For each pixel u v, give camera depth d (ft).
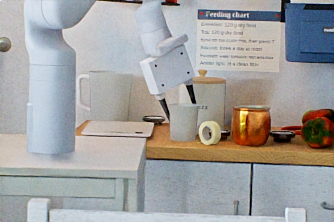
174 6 8.342
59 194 5.466
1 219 8.728
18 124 8.598
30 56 5.913
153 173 7.147
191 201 7.150
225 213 7.140
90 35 8.437
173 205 7.165
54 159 5.706
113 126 7.660
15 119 8.594
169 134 7.700
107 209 7.212
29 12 5.886
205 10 8.316
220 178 7.108
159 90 7.450
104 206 7.211
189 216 4.187
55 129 5.896
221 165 7.095
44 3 5.766
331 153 6.982
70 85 5.920
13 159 5.670
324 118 7.110
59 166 5.480
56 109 5.881
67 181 5.456
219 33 8.332
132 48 8.421
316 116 7.586
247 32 8.311
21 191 5.467
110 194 5.462
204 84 7.796
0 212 8.720
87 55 8.463
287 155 7.010
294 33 7.814
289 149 7.093
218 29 8.328
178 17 8.351
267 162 7.030
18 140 6.400
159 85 7.448
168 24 8.366
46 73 5.846
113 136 7.308
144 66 7.458
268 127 7.199
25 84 8.544
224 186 7.114
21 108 8.576
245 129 7.140
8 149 6.024
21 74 8.535
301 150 7.061
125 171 5.436
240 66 8.354
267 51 8.318
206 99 7.815
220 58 8.360
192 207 7.155
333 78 8.307
